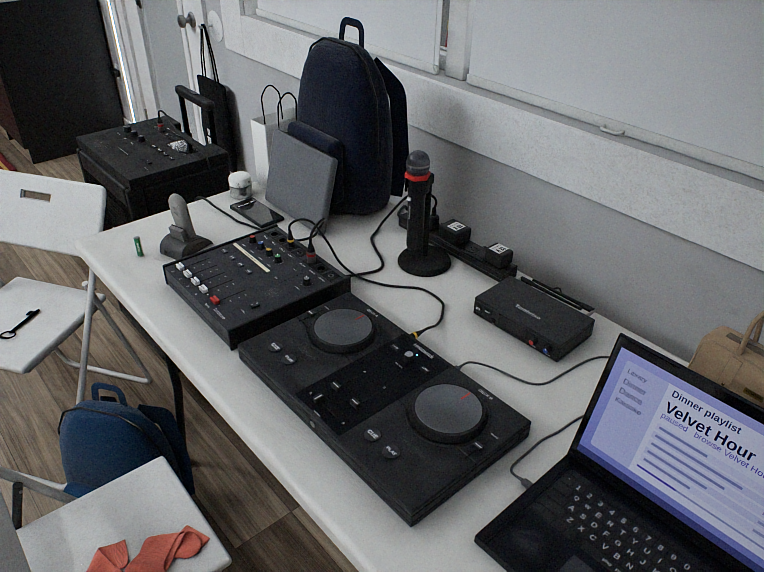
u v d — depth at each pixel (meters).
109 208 2.164
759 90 1.242
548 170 1.618
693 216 1.371
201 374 1.198
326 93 1.554
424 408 1.052
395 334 1.233
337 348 1.181
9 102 3.496
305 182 1.611
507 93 1.696
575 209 1.623
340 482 1.000
